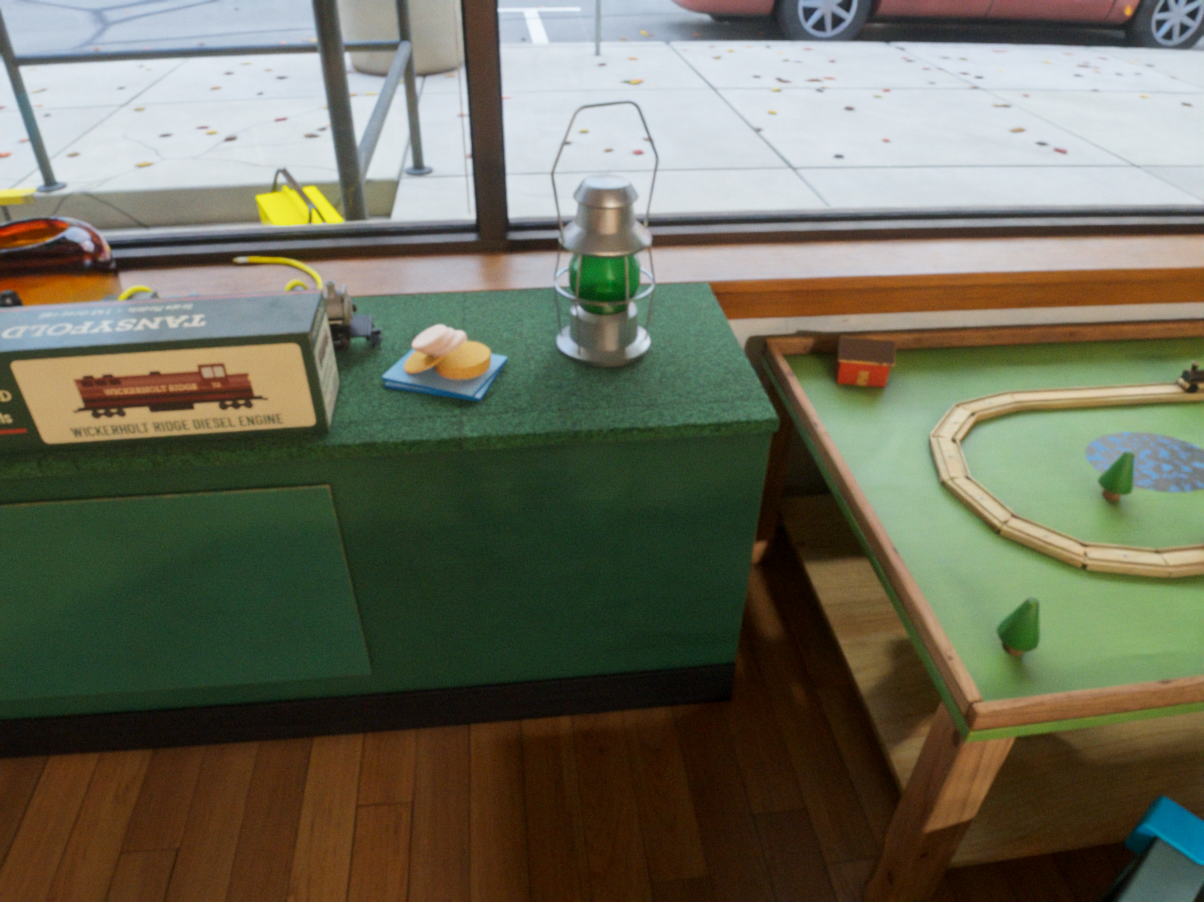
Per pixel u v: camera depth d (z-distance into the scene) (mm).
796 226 1554
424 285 1372
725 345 1218
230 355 948
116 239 1459
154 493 1039
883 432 1266
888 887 1047
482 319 1276
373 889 1142
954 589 998
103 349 922
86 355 923
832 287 1431
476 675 1308
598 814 1241
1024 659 911
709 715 1386
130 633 1164
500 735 1350
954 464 1182
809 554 1506
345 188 1660
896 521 1099
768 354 1422
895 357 1454
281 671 1243
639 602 1255
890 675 1286
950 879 1159
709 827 1225
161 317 971
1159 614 965
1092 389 1360
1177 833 816
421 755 1317
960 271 1448
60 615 1129
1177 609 972
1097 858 1181
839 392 1357
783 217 1571
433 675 1296
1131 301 1545
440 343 1095
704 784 1283
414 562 1156
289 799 1250
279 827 1213
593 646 1300
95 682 1213
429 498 1095
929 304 1498
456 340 1101
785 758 1321
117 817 1216
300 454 1008
